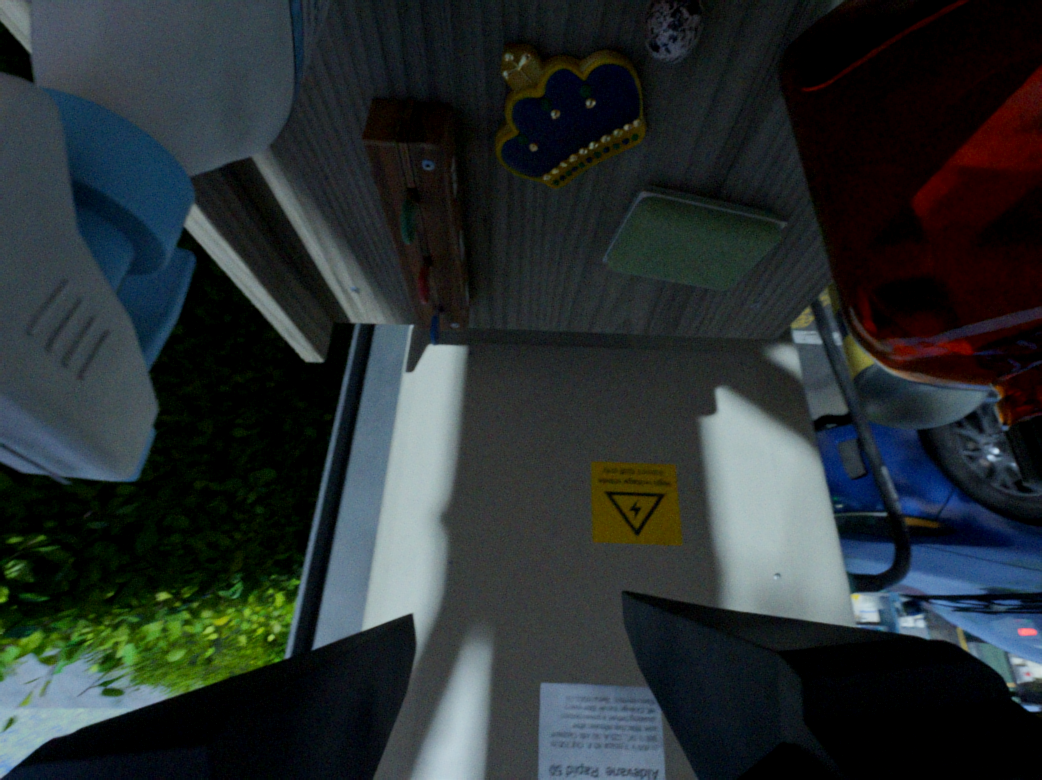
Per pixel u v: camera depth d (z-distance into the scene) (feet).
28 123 0.222
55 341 0.265
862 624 18.883
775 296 1.357
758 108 0.851
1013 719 0.201
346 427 3.868
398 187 0.902
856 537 7.981
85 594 3.697
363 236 1.193
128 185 0.308
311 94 0.858
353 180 1.033
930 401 1.635
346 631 3.346
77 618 3.448
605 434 2.080
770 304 1.393
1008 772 0.178
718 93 0.829
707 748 0.305
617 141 0.892
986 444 7.577
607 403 2.140
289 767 0.254
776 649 0.230
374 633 0.371
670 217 0.988
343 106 0.877
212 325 5.433
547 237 1.172
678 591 1.826
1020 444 0.449
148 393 0.393
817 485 2.016
